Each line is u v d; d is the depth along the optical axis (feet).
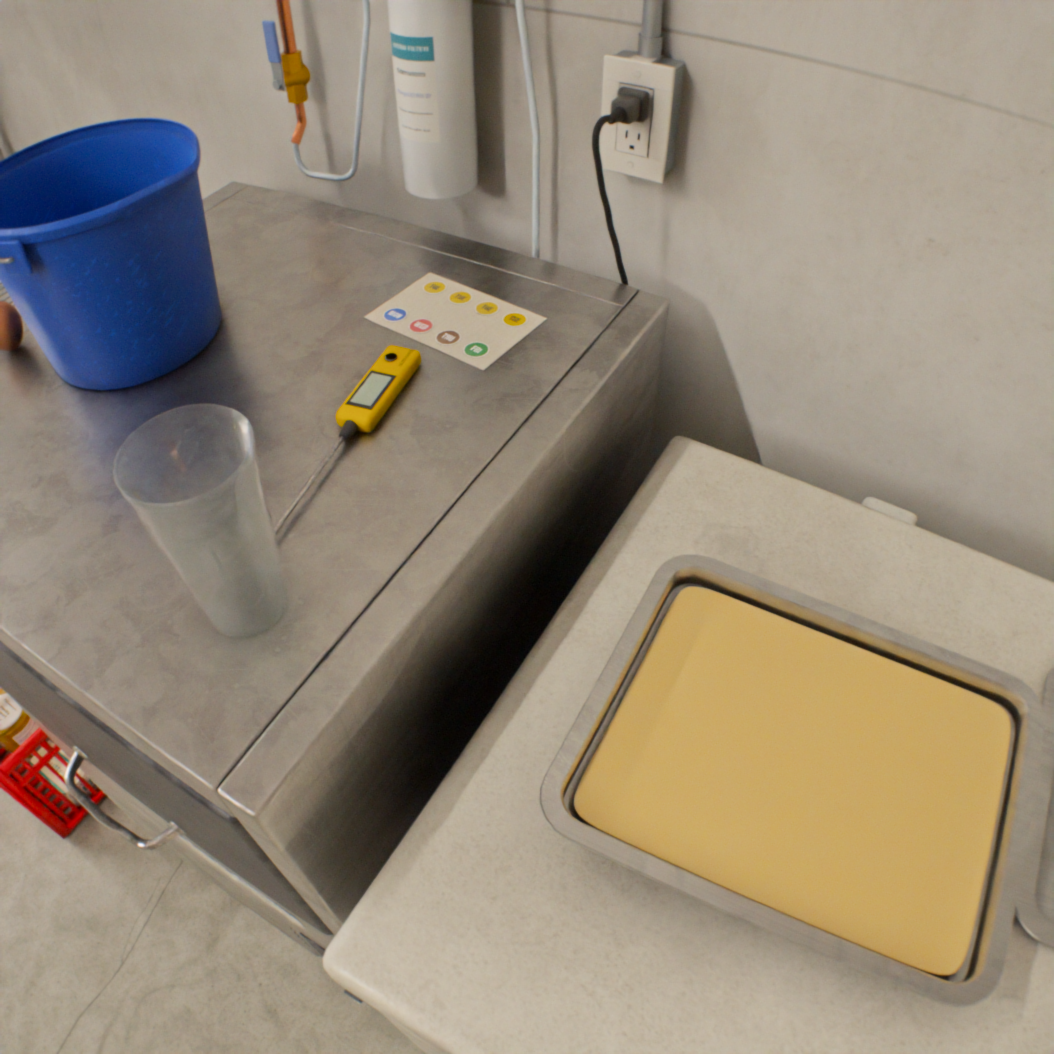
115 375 2.316
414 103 2.519
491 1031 1.593
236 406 2.299
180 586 1.875
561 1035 1.588
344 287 2.700
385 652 1.763
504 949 1.710
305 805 1.680
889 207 2.275
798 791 1.781
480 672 2.380
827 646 2.035
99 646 1.761
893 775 1.798
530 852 1.858
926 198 2.195
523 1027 1.599
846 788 1.782
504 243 3.130
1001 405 2.506
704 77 2.288
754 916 1.551
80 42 3.470
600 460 2.634
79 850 4.550
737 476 2.657
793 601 2.065
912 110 2.045
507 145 2.807
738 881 1.650
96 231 1.942
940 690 1.942
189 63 3.246
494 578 2.181
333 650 1.764
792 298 2.664
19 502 2.059
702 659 2.016
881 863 1.662
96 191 2.444
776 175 2.394
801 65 2.119
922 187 2.180
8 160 2.197
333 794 1.787
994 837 1.703
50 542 1.965
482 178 2.963
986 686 1.914
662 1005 1.625
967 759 1.816
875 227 2.341
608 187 2.729
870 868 1.656
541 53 2.489
